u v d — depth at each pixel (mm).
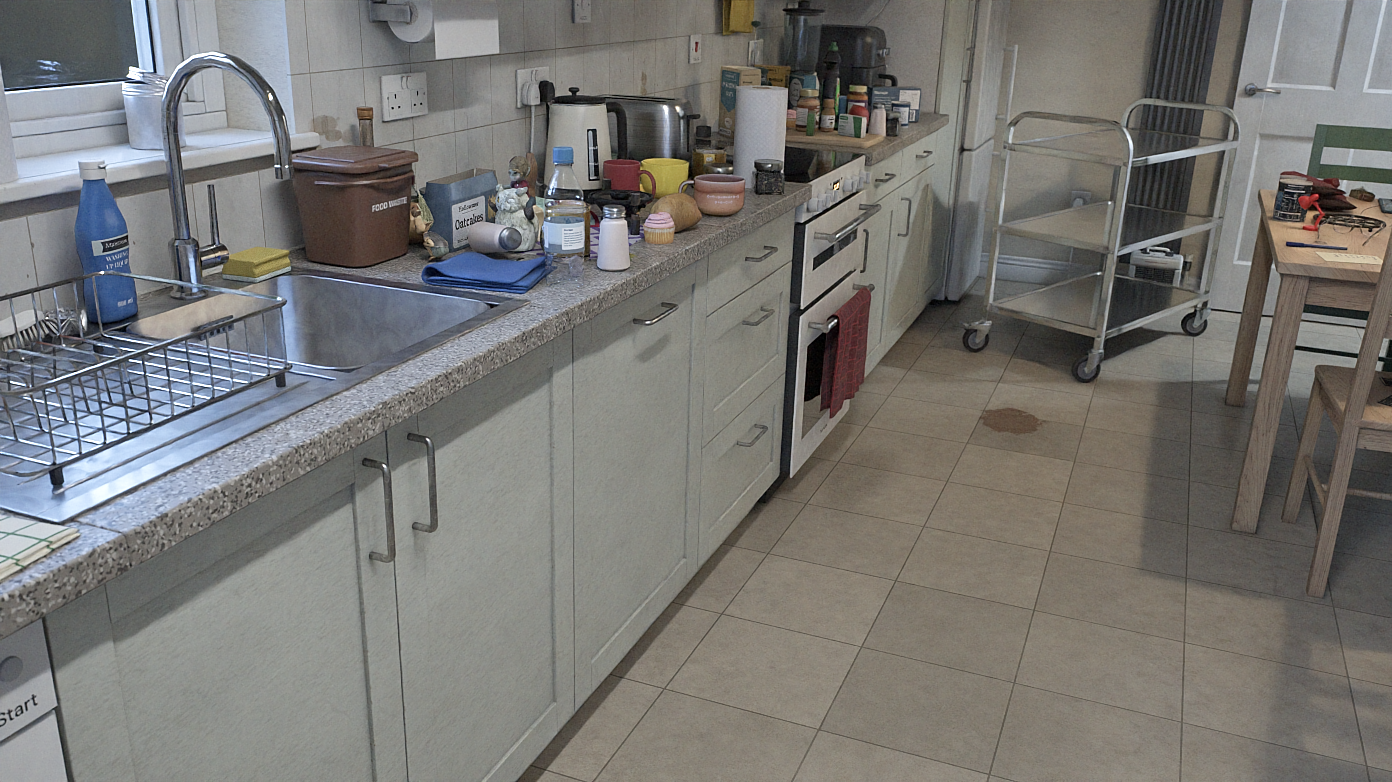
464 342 1623
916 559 2993
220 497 1166
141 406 1362
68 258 1676
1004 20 5202
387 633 1550
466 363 1552
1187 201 5319
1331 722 2382
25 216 1602
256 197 2002
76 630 1076
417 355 1558
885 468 3539
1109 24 5280
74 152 1807
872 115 3757
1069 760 2240
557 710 2091
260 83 1612
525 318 1741
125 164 1721
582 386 1980
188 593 1211
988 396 4175
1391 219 3527
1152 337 4932
